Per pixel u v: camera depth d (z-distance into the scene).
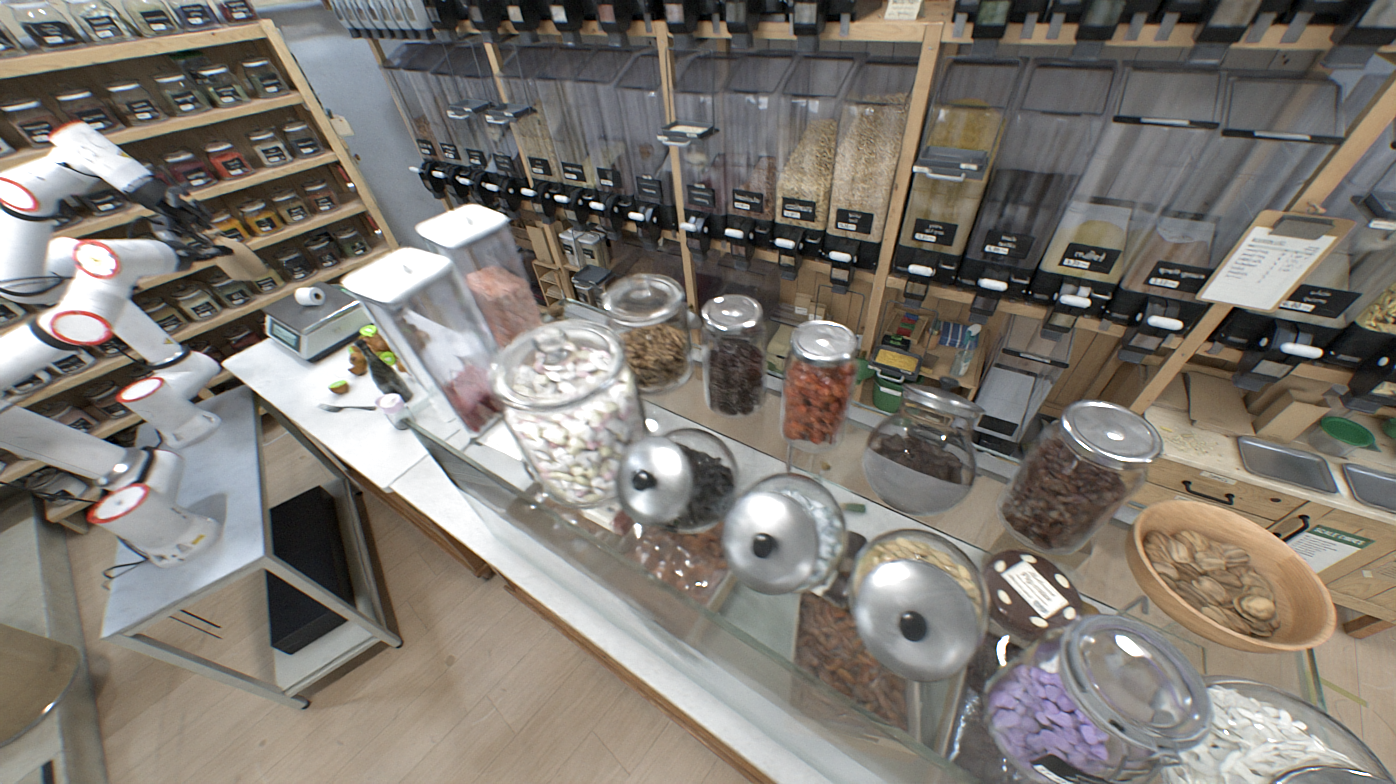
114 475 1.234
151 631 1.930
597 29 1.743
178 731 1.671
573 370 0.695
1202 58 1.019
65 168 1.128
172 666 1.828
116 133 1.872
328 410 1.579
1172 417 1.632
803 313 2.472
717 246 2.107
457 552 1.806
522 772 1.530
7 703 1.486
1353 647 1.638
